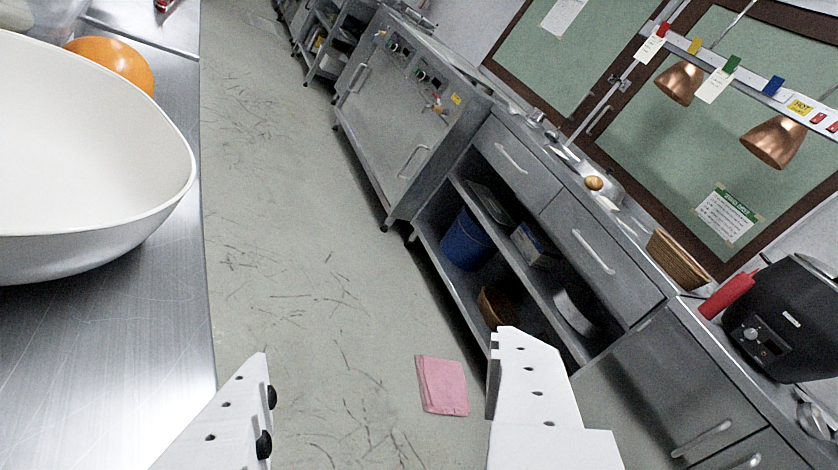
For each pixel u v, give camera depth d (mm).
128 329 220
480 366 1854
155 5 593
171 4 633
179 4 653
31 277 177
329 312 1590
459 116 1858
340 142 2839
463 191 1960
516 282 2289
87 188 264
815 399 1208
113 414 184
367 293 1805
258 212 1792
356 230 2129
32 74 258
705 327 1022
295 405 1208
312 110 2996
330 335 1504
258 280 1503
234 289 1406
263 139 2286
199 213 323
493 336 105
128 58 294
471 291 1978
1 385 167
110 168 281
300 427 1161
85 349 198
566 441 52
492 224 1834
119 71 286
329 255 1851
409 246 2271
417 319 1862
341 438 1208
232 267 1475
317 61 3171
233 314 1326
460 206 2269
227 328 1273
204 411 72
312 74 3234
